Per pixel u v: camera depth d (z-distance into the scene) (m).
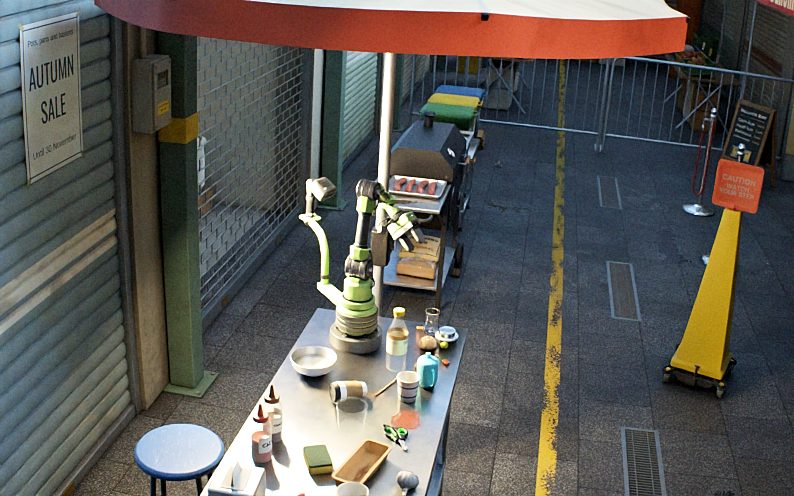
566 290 5.883
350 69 7.958
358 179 7.920
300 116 6.606
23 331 3.102
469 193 7.184
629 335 5.295
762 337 5.347
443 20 2.095
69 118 3.242
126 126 3.668
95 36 3.353
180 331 4.288
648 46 2.453
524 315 5.484
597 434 4.247
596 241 6.802
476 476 3.882
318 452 2.300
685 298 5.865
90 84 3.399
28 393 3.181
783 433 4.283
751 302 5.858
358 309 2.863
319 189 3.041
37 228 3.127
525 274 6.101
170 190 4.018
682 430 4.301
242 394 4.412
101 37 3.425
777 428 4.329
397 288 5.756
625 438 4.220
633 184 8.342
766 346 5.229
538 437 4.204
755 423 4.375
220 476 2.077
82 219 3.479
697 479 3.901
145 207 3.936
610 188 8.165
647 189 8.219
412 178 5.126
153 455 2.761
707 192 8.280
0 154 2.812
